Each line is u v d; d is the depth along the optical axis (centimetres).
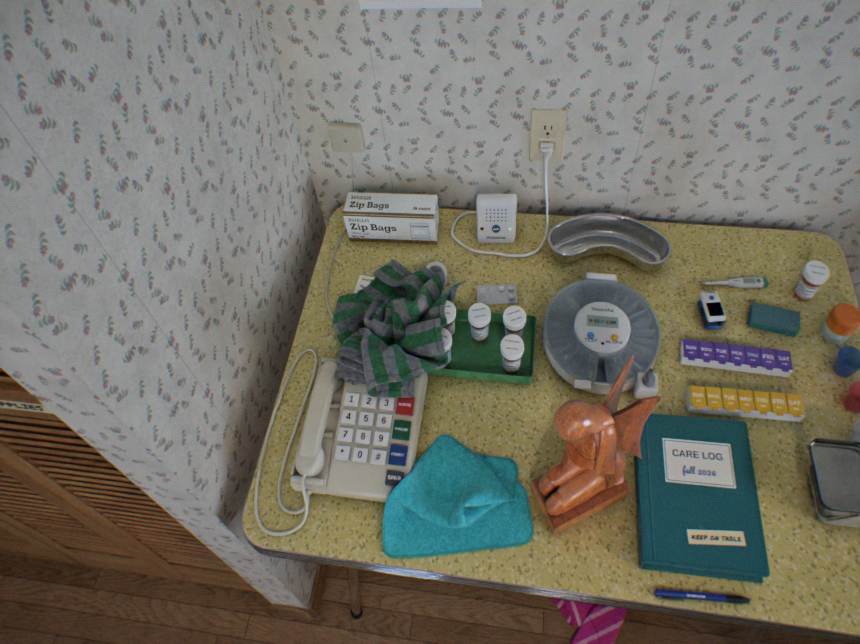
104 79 72.8
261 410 123.6
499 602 165.5
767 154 119.3
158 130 83.8
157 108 83.2
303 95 125.0
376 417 108.4
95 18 70.7
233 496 113.8
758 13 99.5
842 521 96.4
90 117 71.0
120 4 74.7
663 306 122.0
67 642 168.2
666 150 122.1
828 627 90.8
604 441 83.5
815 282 115.2
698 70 108.3
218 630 166.9
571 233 132.1
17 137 61.3
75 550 163.5
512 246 132.7
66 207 68.3
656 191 130.4
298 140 132.9
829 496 93.7
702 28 102.6
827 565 95.2
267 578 139.9
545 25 106.3
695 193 129.2
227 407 109.1
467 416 112.7
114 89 74.6
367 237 135.2
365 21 110.7
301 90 124.2
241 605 169.8
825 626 90.9
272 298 125.2
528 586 96.8
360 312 123.2
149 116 81.6
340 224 139.7
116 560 165.7
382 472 104.5
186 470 96.9
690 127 117.3
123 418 80.6
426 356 113.9
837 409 108.2
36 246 64.5
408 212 129.3
